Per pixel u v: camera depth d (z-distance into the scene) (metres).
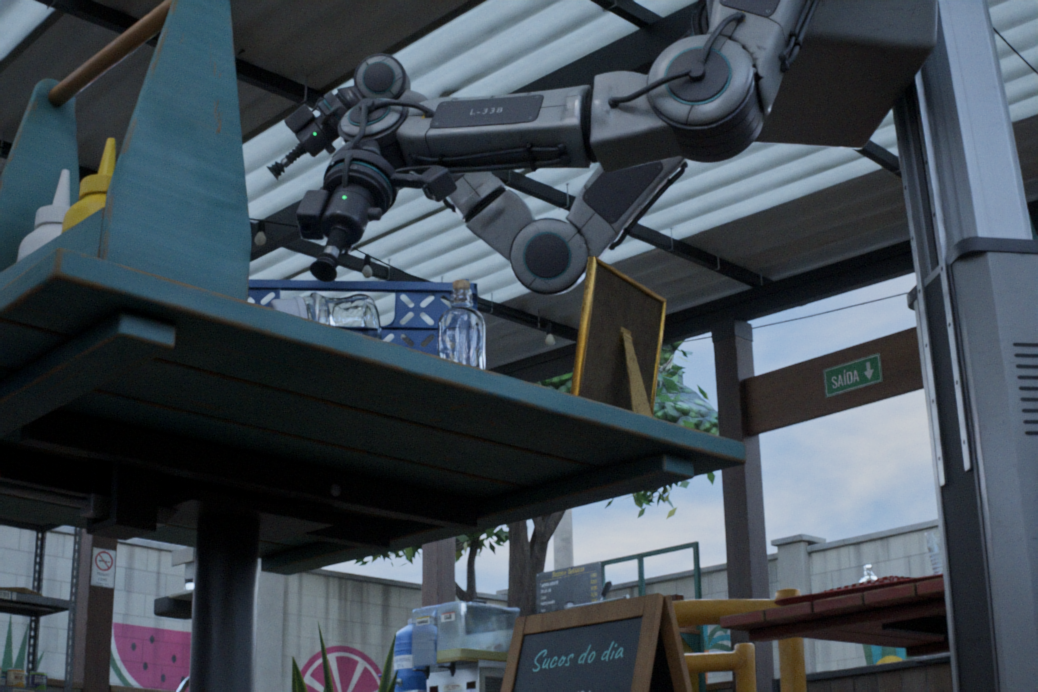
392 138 1.248
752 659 5.286
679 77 1.151
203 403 1.081
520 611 11.729
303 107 1.714
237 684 1.198
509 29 4.474
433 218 6.026
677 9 4.305
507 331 7.373
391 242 6.269
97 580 6.196
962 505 1.261
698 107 1.148
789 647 4.026
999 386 1.232
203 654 1.203
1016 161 1.349
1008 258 1.277
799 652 4.022
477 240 6.173
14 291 0.879
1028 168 5.377
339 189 1.208
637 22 4.272
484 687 6.562
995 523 1.198
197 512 1.245
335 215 1.183
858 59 1.337
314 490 1.255
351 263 6.325
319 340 0.966
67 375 0.951
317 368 1.003
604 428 1.158
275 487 1.226
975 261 1.282
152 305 0.881
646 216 5.894
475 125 1.221
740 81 1.147
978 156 1.332
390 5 4.318
